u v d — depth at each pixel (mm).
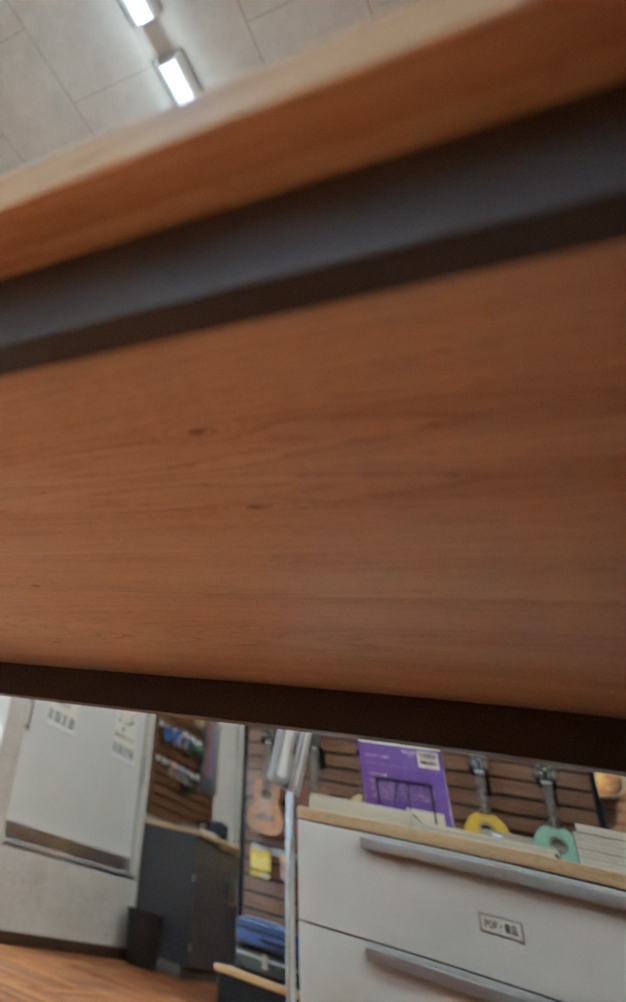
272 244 244
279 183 256
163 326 269
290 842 2093
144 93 3499
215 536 516
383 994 1517
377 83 217
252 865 3795
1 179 313
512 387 315
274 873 3810
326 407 359
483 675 626
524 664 582
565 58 200
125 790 5282
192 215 277
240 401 372
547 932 1435
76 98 3612
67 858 4549
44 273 316
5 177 312
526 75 206
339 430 372
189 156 255
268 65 243
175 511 497
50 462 479
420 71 211
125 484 481
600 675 563
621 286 258
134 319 270
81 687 949
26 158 4005
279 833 3779
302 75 229
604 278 257
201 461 432
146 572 608
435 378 322
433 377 321
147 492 483
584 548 412
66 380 393
